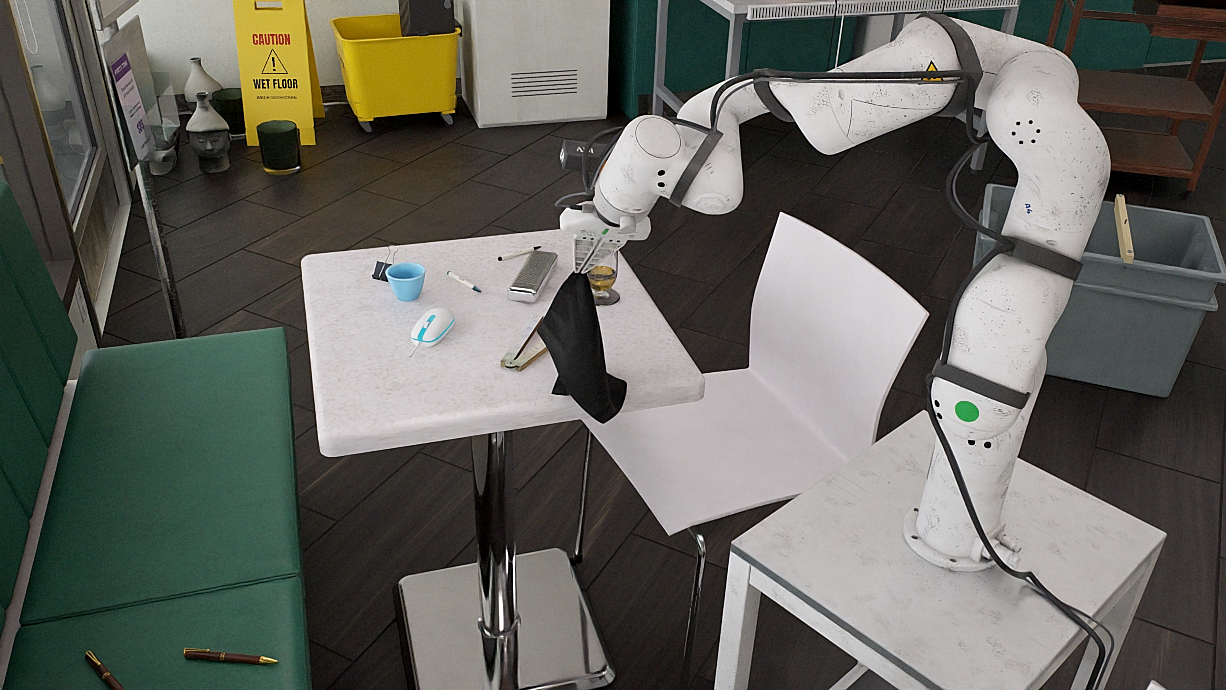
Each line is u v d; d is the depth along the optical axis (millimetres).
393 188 4050
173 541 1694
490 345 1644
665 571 2302
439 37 4375
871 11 3787
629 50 4690
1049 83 990
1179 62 5515
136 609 1569
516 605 2088
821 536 1324
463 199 3982
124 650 1500
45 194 2724
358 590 2224
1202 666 2121
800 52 4855
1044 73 1009
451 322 1672
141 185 2429
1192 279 2760
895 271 3583
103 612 1566
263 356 2172
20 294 1895
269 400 2038
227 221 3750
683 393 1579
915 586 1254
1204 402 2950
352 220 3790
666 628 2160
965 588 1254
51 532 1704
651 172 1152
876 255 3685
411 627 2103
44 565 1640
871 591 1244
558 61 4581
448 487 2524
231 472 1849
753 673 2067
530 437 2706
